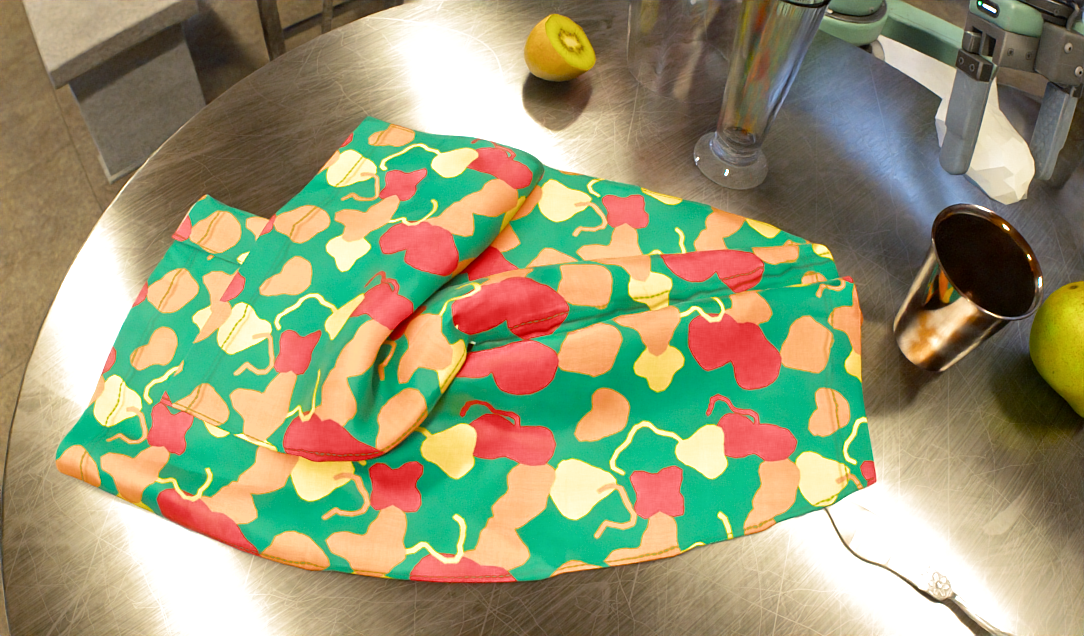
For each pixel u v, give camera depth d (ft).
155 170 1.383
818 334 1.203
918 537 1.080
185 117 5.700
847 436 1.159
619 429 1.142
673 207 1.369
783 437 1.154
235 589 0.993
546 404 1.119
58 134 5.880
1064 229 1.455
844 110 1.575
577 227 1.342
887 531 1.079
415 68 1.553
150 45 4.964
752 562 1.056
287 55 1.568
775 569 1.051
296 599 0.994
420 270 1.151
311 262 1.254
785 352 1.199
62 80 4.336
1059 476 1.138
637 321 1.132
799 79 1.617
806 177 1.454
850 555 1.064
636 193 1.389
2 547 0.978
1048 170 1.215
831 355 1.203
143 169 1.384
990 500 1.113
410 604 1.004
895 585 1.039
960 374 1.238
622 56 1.608
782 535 1.079
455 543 1.040
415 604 1.004
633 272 1.201
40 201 5.471
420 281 1.139
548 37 1.425
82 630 0.931
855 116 1.568
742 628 1.005
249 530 0.999
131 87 5.108
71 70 4.337
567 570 1.038
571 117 1.495
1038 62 1.025
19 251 5.201
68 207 5.445
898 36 1.947
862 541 1.070
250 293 1.227
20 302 4.959
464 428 1.129
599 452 1.127
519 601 1.015
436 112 1.484
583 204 1.370
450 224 1.232
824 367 1.202
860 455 1.143
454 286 1.187
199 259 1.269
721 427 1.159
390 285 1.130
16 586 0.948
